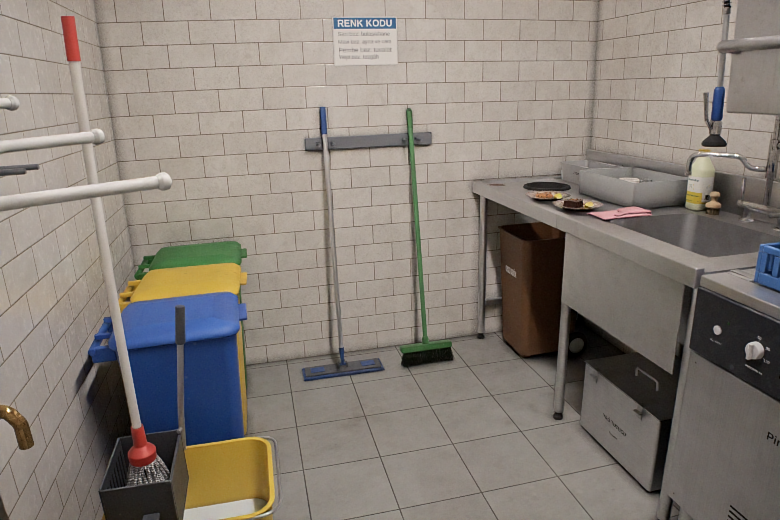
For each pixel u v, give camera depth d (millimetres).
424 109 2776
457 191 2940
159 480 1434
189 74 2474
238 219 2708
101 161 2229
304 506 1902
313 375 2764
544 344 2873
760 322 1275
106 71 2388
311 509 1887
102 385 1957
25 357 1357
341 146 2711
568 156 3039
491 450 2174
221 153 2603
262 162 2660
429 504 1895
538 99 2905
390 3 2595
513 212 3053
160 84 2456
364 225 2870
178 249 2524
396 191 2860
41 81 1632
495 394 2577
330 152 2724
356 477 2043
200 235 2685
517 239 2734
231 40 2476
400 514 1853
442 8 2658
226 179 2641
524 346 2859
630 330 1774
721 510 1446
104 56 2370
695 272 1459
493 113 2868
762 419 1297
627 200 2254
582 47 2883
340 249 2875
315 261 2861
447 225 2981
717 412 1438
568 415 2388
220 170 2623
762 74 1212
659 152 2525
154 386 1684
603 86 2881
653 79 2510
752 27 1222
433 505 1890
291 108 2622
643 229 2122
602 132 2933
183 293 1994
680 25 2309
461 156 2892
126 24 2356
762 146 1985
